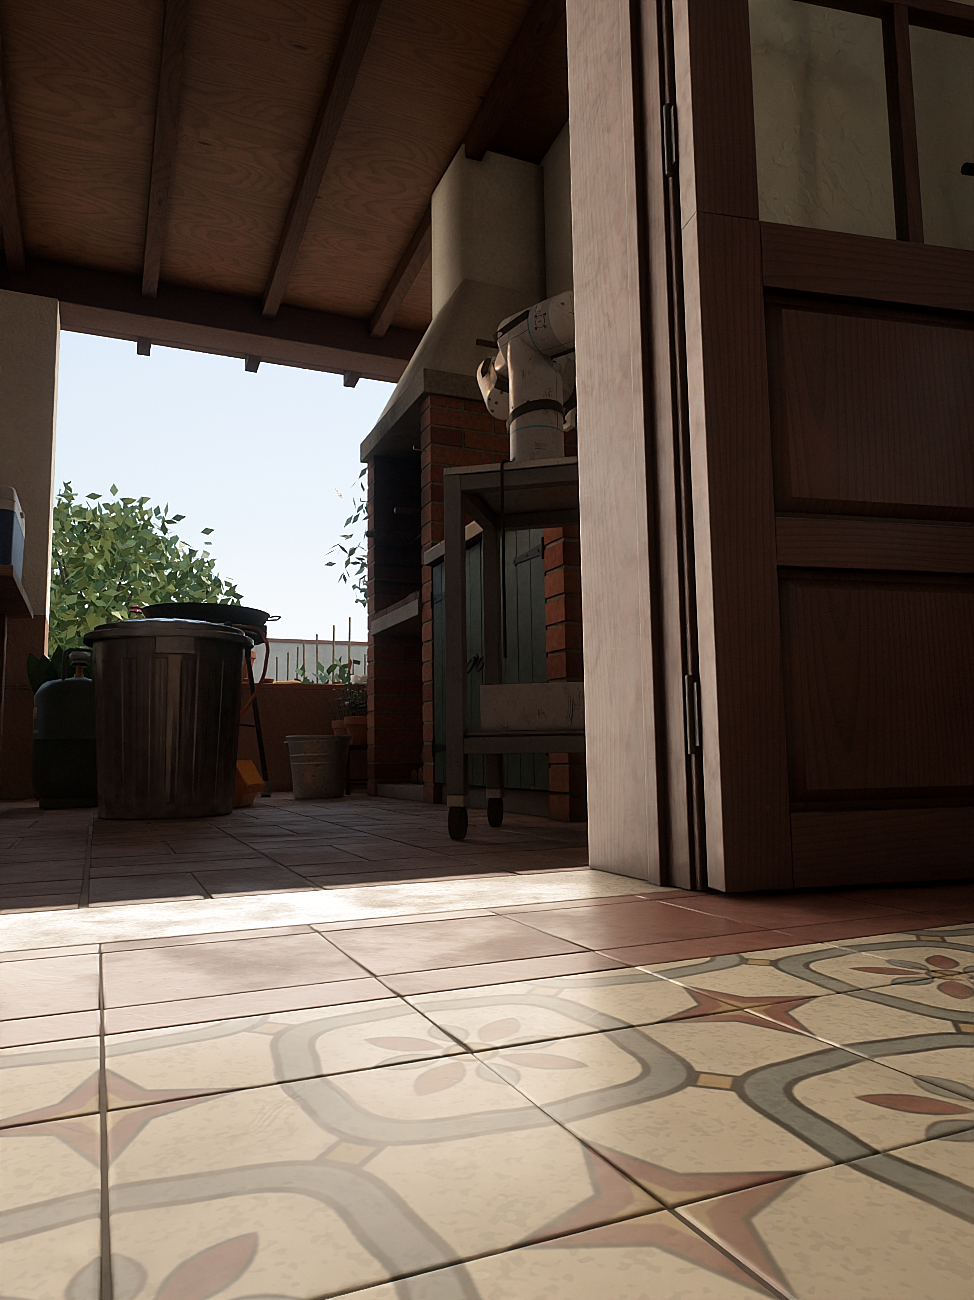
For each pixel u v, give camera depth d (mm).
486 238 3716
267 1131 418
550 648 2343
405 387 3662
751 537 1101
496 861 1448
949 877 1115
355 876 1295
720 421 1108
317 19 3166
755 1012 596
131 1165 386
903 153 1234
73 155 3721
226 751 2696
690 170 1151
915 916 925
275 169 3859
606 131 1359
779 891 1100
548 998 637
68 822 2487
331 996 651
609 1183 363
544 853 1554
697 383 1125
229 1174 376
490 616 2191
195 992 668
